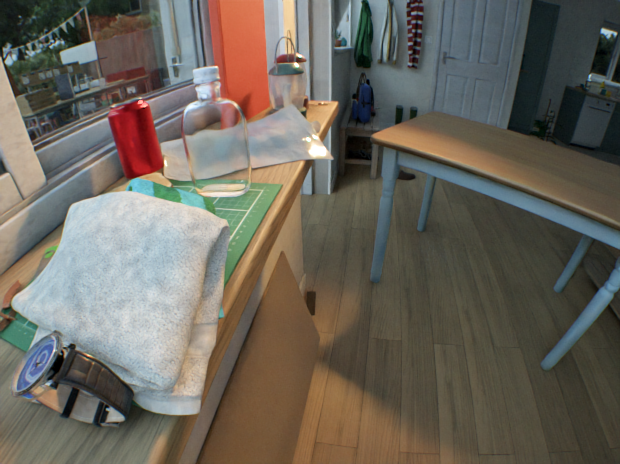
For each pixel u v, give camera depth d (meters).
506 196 0.883
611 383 0.901
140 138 0.378
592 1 2.795
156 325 0.157
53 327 0.156
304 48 1.653
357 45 3.034
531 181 0.794
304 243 1.796
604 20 2.983
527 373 1.022
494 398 0.960
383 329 1.280
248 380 0.689
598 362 0.994
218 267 0.211
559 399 0.902
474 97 3.130
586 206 0.674
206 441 0.507
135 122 0.364
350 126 2.241
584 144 3.678
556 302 1.314
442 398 0.992
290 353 0.945
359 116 2.323
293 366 0.953
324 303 1.417
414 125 1.231
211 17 0.475
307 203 2.175
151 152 0.399
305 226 1.939
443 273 1.552
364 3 2.706
